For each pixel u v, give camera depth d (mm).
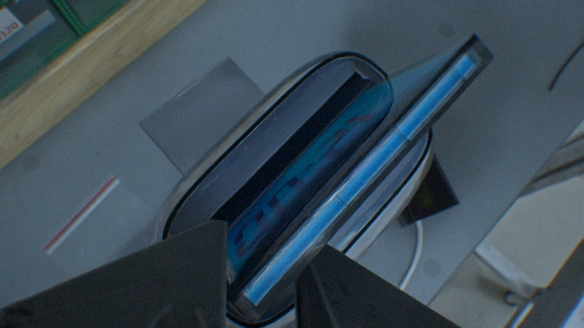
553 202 1210
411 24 370
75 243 312
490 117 349
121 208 320
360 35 366
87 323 62
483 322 1117
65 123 336
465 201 329
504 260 1024
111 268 78
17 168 325
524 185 334
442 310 1122
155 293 73
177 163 329
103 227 316
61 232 313
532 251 1171
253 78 352
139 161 330
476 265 1156
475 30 370
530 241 1178
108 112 340
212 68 351
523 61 364
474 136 344
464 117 348
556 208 1205
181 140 333
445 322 84
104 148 332
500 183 334
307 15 369
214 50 358
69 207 319
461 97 353
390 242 319
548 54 366
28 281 304
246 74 353
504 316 1123
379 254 316
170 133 335
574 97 356
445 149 340
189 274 81
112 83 347
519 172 337
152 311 68
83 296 68
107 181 325
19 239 311
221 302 74
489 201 330
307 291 95
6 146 310
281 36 363
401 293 92
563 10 379
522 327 331
